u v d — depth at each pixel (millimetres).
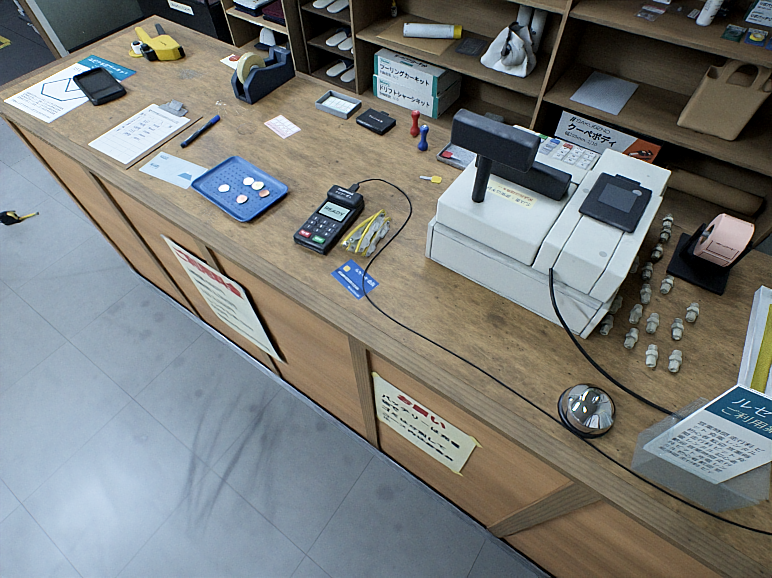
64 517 1413
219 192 958
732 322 753
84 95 1201
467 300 788
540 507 833
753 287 795
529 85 2028
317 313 779
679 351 706
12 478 1485
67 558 1346
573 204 686
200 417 1599
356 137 1073
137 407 1624
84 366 1726
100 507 1429
